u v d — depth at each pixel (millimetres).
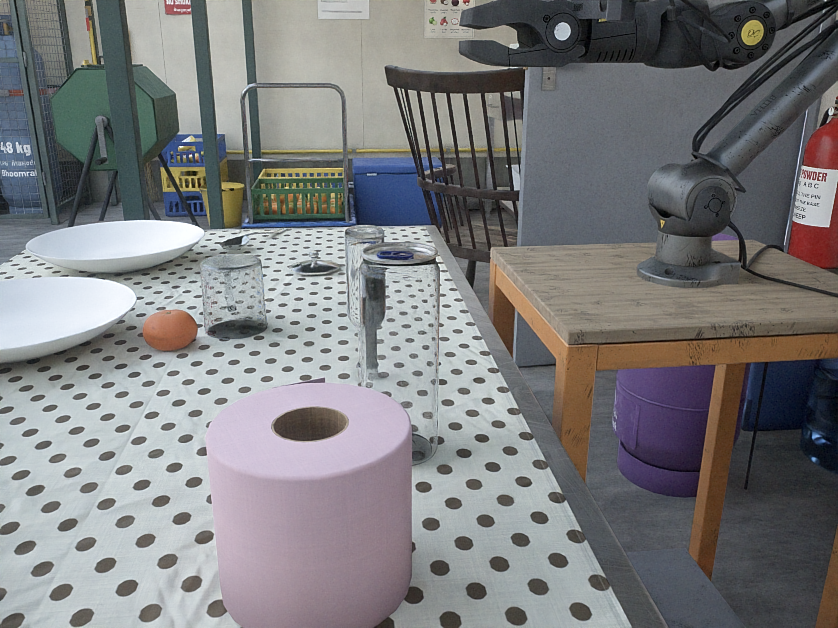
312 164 5556
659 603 1126
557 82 2303
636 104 2373
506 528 483
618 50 829
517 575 439
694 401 1737
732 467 1981
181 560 451
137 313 880
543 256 1048
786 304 849
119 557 453
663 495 1854
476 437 597
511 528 483
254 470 358
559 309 829
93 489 524
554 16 794
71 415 631
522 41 842
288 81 5355
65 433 601
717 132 2456
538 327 876
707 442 1249
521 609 412
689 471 1831
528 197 2405
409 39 5346
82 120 3719
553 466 558
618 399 1894
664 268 926
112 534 475
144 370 722
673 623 1087
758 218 2588
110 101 2029
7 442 587
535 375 2547
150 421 621
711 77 2391
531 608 413
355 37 5305
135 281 1004
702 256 919
